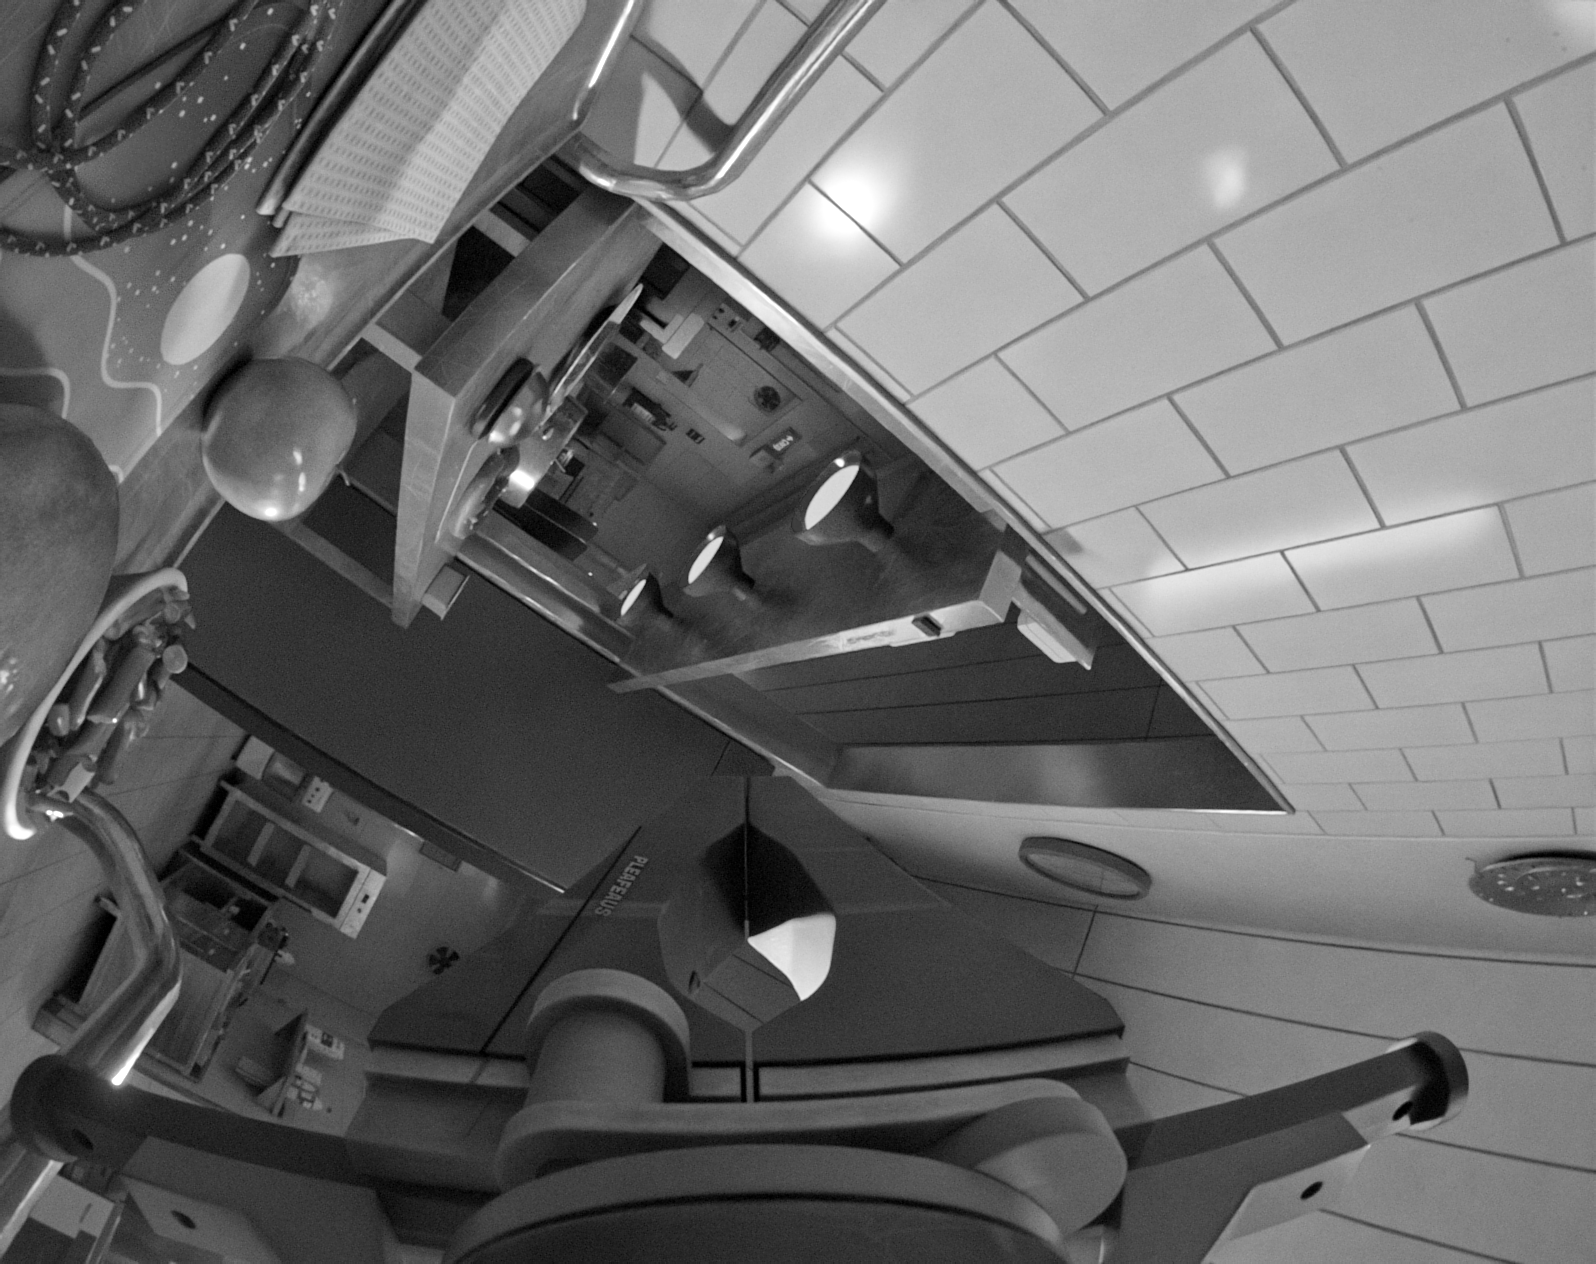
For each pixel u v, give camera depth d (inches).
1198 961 67.93
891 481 42.95
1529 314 12.38
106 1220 52.00
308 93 6.99
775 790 5.49
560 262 21.33
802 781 87.97
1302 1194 2.33
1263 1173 2.26
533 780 70.37
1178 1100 60.13
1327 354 16.61
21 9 2.76
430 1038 2.67
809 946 4.34
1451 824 32.71
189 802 157.06
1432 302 13.75
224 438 9.96
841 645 38.22
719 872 4.76
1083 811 55.69
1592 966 37.23
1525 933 39.67
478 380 20.53
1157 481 23.78
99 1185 136.63
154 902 10.86
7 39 2.83
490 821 67.52
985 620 29.76
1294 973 58.90
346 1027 189.97
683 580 52.38
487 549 67.93
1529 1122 34.85
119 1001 7.99
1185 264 16.67
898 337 23.50
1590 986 36.51
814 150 18.43
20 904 71.54
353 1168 2.22
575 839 71.70
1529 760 25.14
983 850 80.90
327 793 199.78
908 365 24.43
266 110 6.36
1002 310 20.74
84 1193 53.12
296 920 205.52
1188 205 15.25
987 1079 2.68
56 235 4.64
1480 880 34.74
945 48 14.44
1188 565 26.62
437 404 19.97
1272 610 26.35
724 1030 2.94
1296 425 19.03
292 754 58.51
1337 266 14.48
